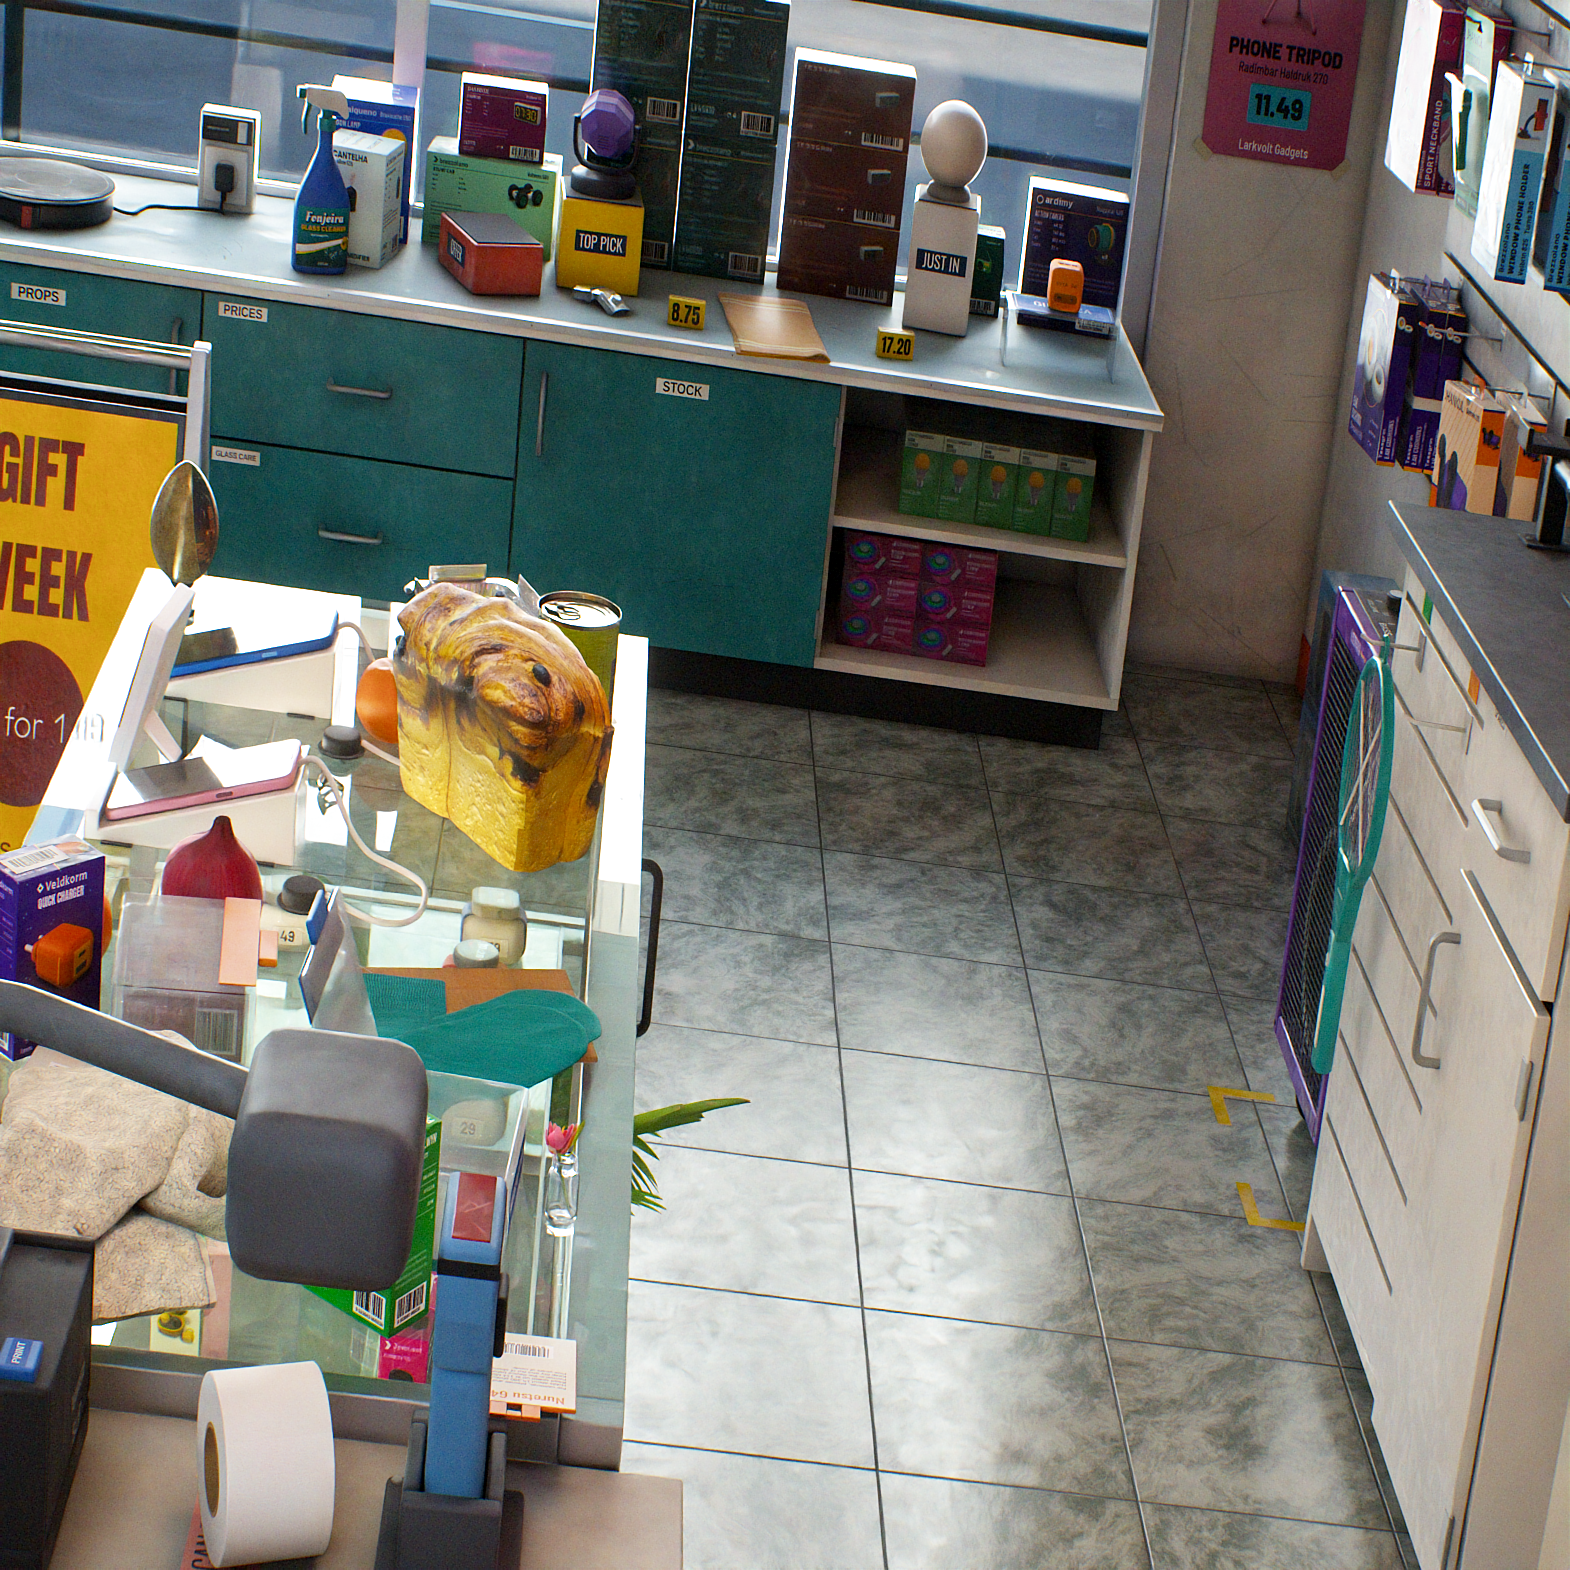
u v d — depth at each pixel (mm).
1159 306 6194
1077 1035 4860
